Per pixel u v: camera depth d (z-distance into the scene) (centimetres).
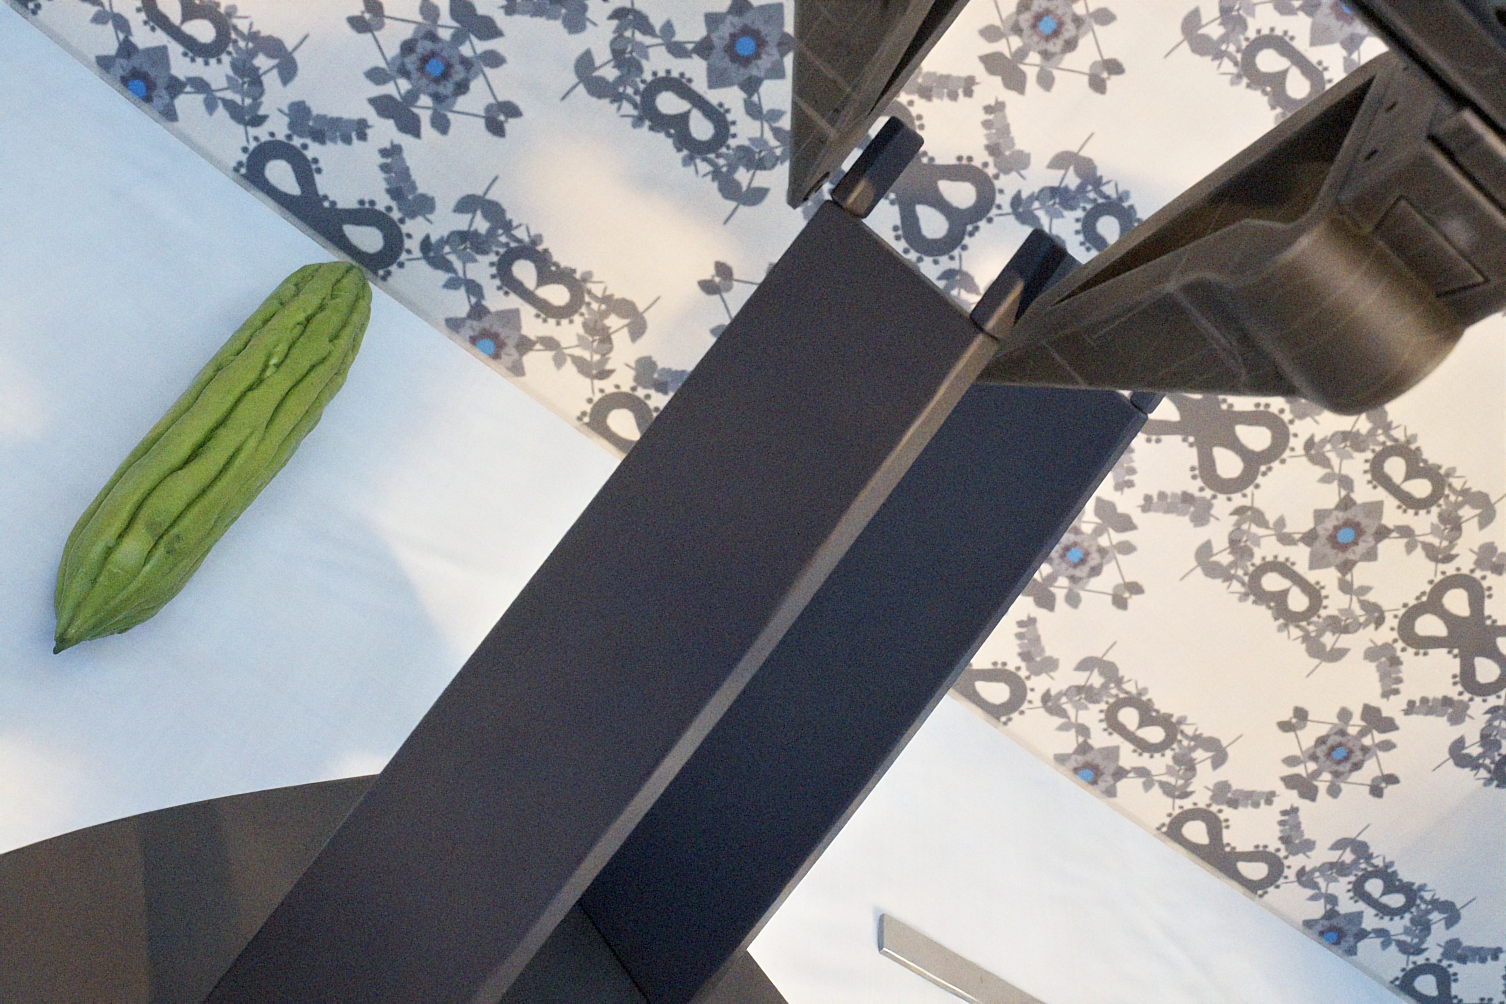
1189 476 51.3
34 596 29.3
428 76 46.1
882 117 47.0
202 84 45.9
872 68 15.8
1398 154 12.7
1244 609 53.0
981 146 47.4
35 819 26.1
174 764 28.6
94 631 28.1
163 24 45.3
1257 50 46.7
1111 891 50.5
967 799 48.9
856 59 15.9
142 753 28.3
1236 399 50.5
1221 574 52.5
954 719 52.6
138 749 28.3
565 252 48.0
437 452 43.4
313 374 37.0
